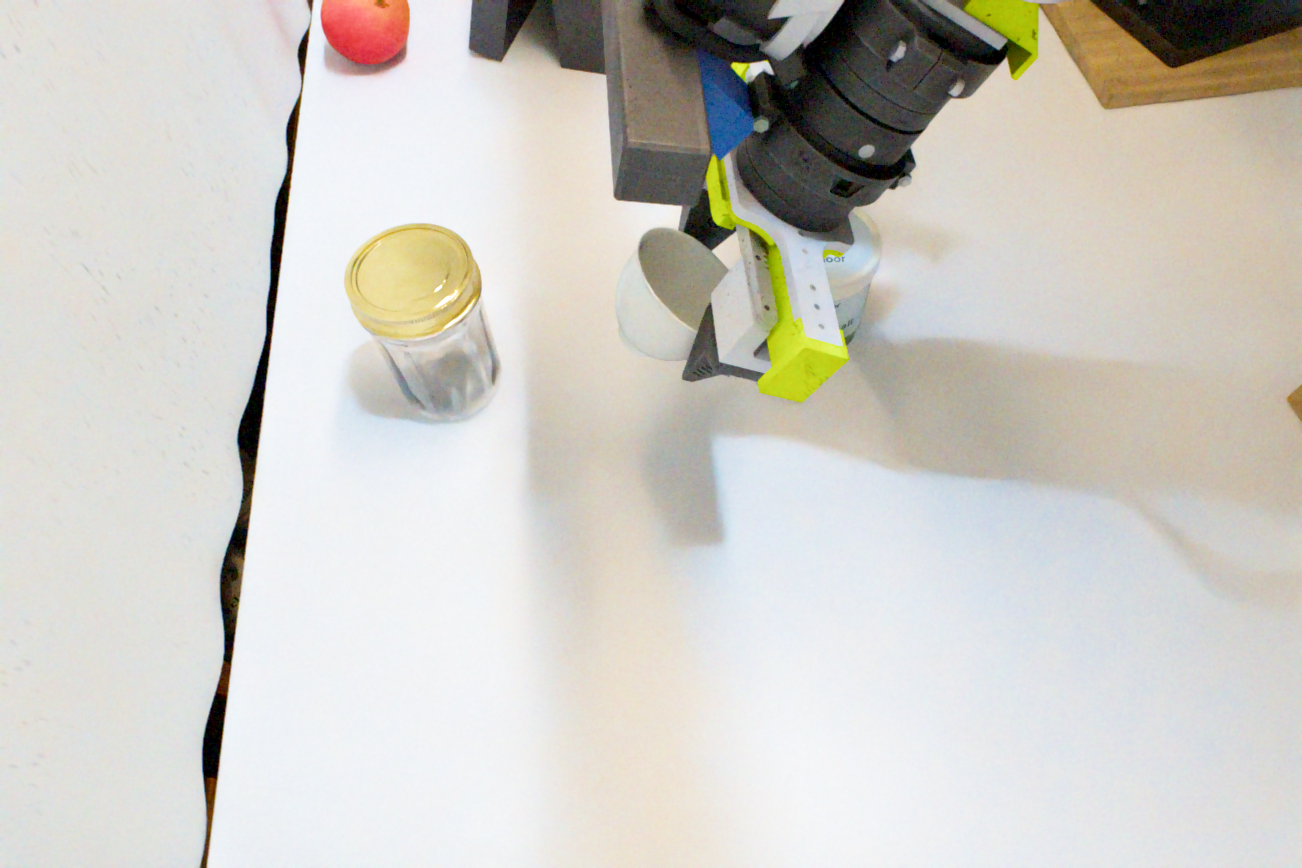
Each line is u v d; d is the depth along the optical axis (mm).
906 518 504
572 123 696
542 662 467
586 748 443
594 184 658
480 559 499
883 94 305
